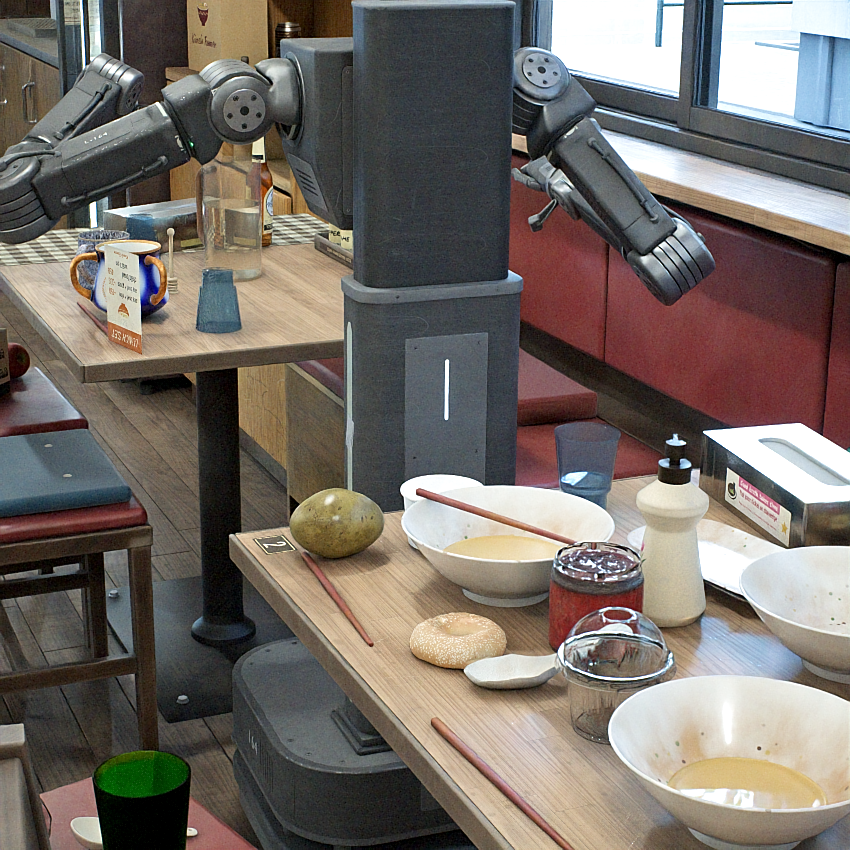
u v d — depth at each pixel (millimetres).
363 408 2194
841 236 2347
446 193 2149
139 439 4400
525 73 2333
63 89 4965
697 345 2932
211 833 1747
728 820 1186
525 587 1626
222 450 3106
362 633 1595
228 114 2196
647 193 2329
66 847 1719
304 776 2291
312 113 2191
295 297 2893
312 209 2338
